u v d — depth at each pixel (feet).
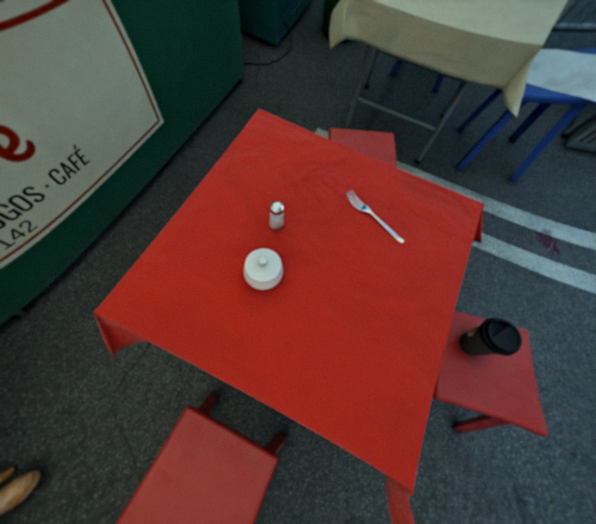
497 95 5.811
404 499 2.089
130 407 4.055
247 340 2.216
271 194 2.765
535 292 5.238
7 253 3.791
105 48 3.765
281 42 7.423
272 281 2.231
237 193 2.737
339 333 2.294
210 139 6.029
